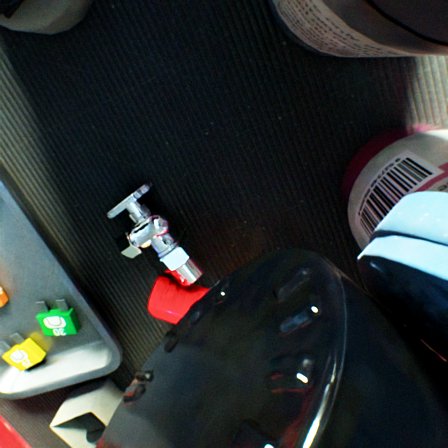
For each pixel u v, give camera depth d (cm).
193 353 5.6
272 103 21.8
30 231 23.7
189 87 21.8
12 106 23.1
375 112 21.5
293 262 5.2
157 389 5.6
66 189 25.3
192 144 23.2
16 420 36.4
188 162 23.7
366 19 7.2
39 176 25.0
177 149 23.4
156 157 23.8
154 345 30.7
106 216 25.9
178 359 5.8
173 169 24.0
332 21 9.4
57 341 31.0
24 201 24.9
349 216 20.5
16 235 26.8
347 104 21.5
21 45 21.6
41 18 18.1
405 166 16.3
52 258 24.5
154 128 23.0
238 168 23.6
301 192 24.0
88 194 25.3
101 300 29.1
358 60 20.5
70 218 26.2
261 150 23.0
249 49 20.7
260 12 19.9
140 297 28.7
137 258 27.2
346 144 22.4
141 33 20.8
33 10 17.9
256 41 20.5
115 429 5.7
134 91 22.1
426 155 15.9
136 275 27.8
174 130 22.9
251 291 5.6
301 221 24.8
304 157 23.0
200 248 26.4
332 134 22.3
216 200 24.7
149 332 30.1
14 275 28.4
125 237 24.5
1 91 22.8
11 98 22.9
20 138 24.0
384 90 21.0
